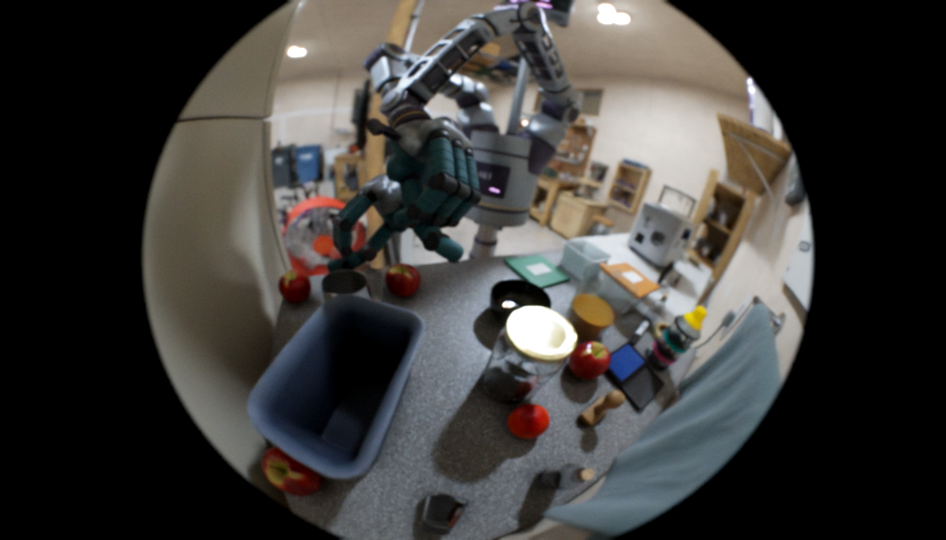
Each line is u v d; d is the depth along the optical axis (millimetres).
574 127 3267
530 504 130
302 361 171
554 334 234
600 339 424
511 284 487
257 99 208
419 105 379
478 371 331
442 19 1526
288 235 1231
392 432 212
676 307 560
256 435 126
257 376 222
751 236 525
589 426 238
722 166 1366
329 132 4225
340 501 90
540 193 4412
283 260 501
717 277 1018
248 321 255
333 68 2994
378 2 922
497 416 261
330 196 3580
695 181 1774
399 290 426
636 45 1143
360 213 394
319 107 3681
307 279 373
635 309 536
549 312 267
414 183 342
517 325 241
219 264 190
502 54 2640
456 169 303
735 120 227
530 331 235
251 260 305
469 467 184
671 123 1801
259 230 348
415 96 366
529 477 172
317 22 957
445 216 328
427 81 348
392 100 339
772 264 173
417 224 329
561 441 224
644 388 300
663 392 287
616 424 241
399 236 1941
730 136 320
